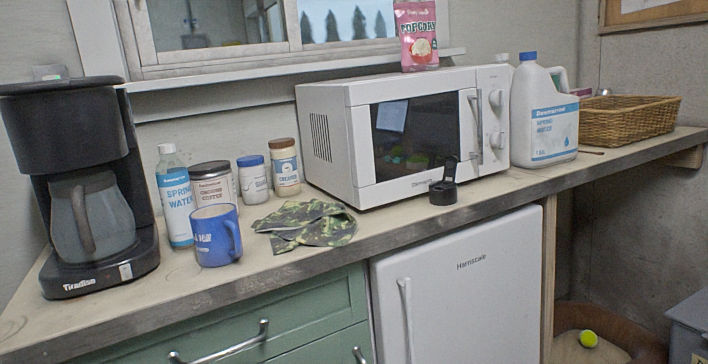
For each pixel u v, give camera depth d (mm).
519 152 1131
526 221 1027
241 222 964
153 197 1075
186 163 1098
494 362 1067
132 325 633
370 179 904
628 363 1458
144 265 732
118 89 781
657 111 1279
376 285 864
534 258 1067
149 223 866
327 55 1247
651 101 1415
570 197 1883
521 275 1055
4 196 932
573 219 1912
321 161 1068
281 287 772
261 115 1168
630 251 1696
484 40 1491
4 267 955
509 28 1536
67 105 630
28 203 954
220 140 1128
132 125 803
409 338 861
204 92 1072
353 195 929
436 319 942
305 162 1188
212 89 1080
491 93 1013
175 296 661
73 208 639
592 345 1639
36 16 902
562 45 1684
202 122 1098
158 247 786
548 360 1188
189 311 670
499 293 1027
